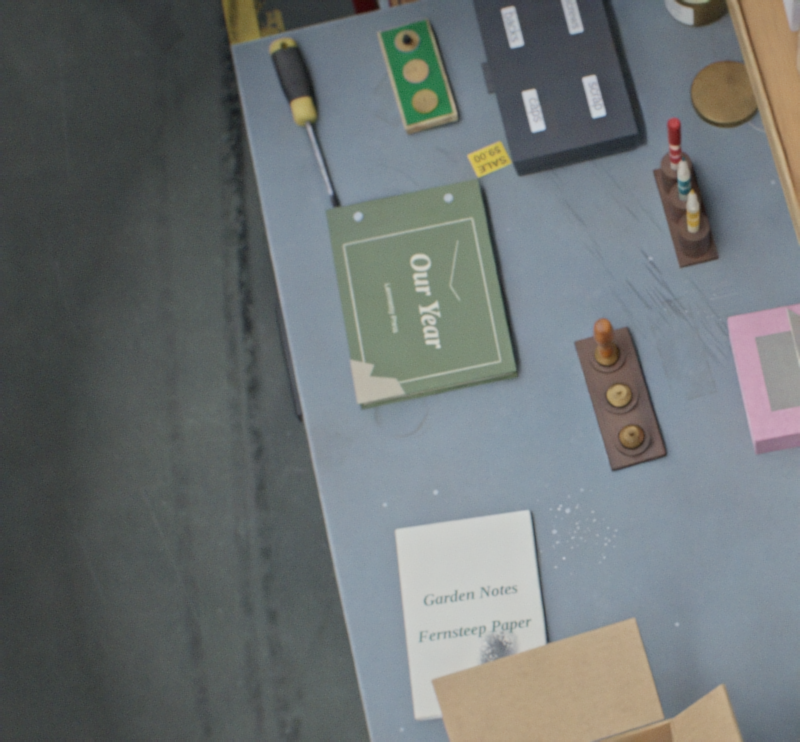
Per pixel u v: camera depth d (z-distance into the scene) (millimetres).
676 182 2123
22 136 3192
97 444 3027
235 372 3062
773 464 2066
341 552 2038
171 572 2964
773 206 2157
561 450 2071
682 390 2091
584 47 2175
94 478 3010
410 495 2057
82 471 3014
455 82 2205
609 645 1815
